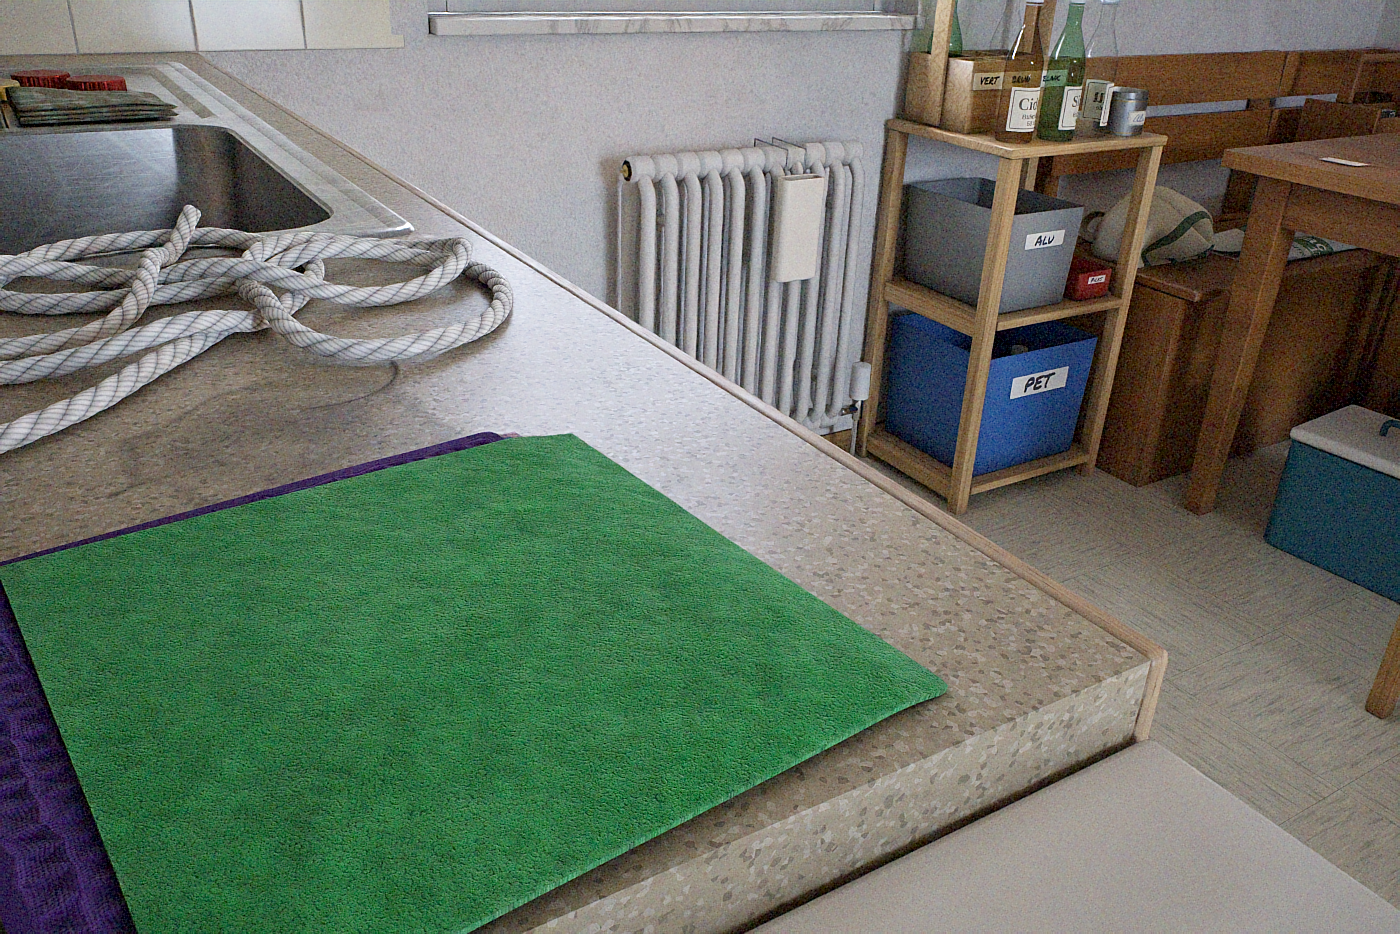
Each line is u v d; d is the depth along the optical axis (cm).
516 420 48.6
